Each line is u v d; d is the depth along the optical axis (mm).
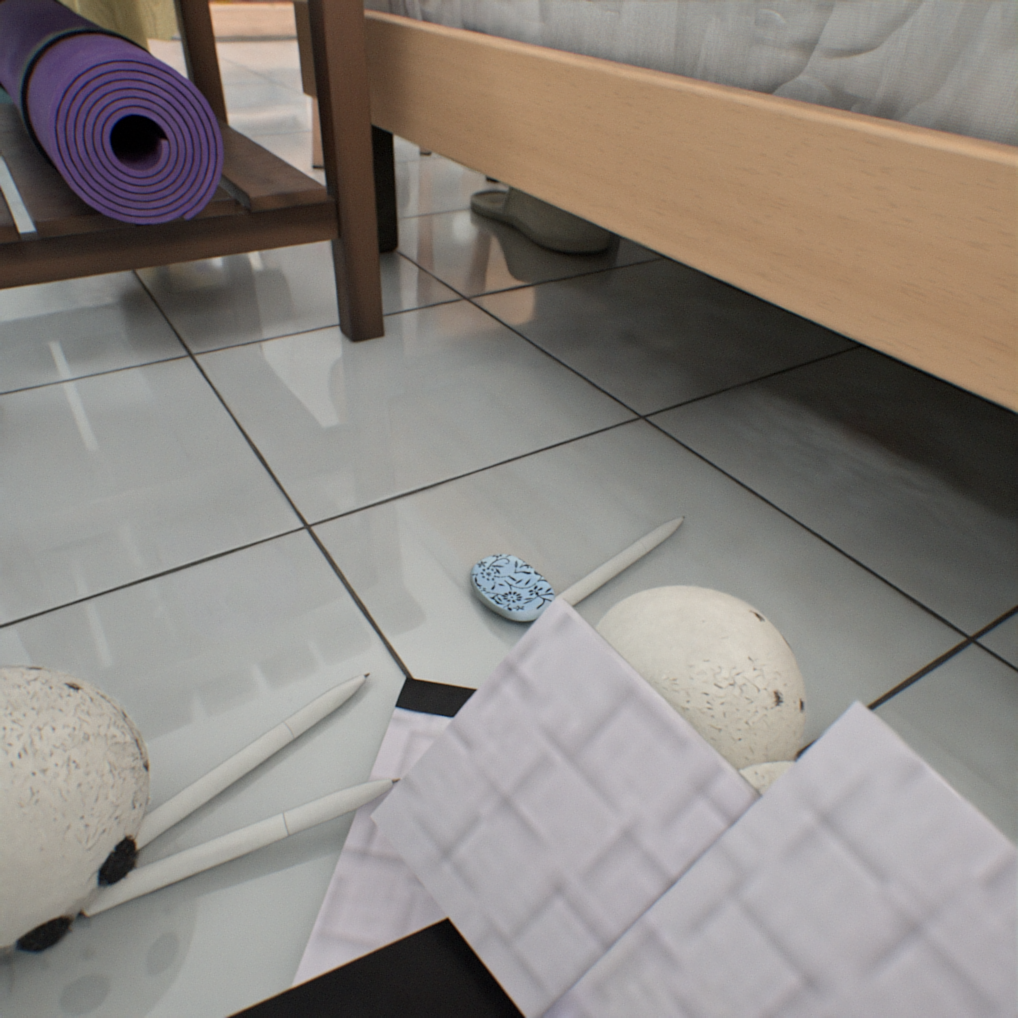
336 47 614
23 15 695
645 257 999
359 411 652
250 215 651
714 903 225
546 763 260
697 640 313
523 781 263
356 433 624
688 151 437
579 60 494
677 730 243
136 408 643
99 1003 289
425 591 477
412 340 770
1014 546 535
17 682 292
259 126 1561
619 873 248
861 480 595
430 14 675
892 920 203
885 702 419
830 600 484
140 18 988
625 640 327
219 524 523
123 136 604
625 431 642
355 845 333
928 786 204
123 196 533
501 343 772
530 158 564
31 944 277
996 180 309
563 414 661
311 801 341
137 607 457
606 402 681
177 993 293
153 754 377
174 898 321
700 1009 222
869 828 209
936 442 646
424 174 1300
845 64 377
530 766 263
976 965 193
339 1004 263
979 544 536
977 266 325
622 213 498
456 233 1050
